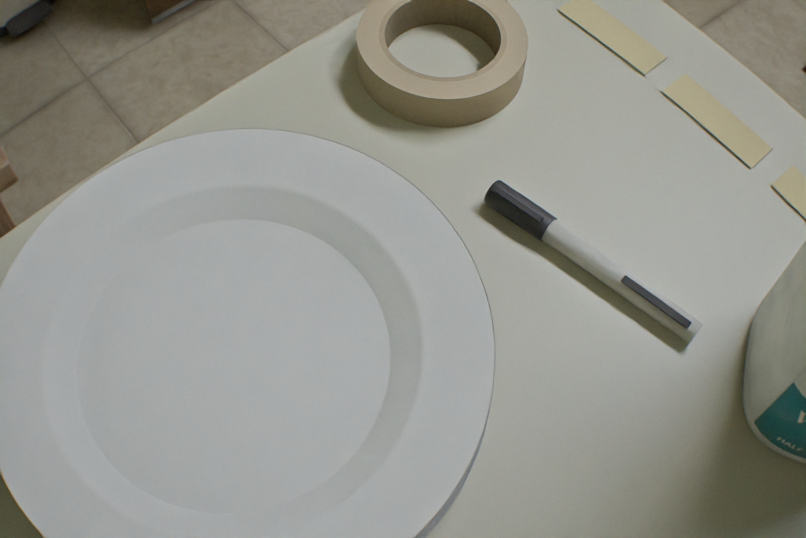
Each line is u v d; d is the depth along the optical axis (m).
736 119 0.488
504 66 0.472
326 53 0.506
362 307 0.398
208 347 0.387
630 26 0.524
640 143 0.478
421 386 0.371
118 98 1.457
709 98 0.495
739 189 0.465
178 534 0.338
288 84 0.494
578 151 0.474
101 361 0.383
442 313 0.386
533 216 0.435
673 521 0.376
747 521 0.375
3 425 0.353
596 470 0.388
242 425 0.370
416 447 0.356
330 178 0.419
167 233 0.414
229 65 1.492
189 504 0.352
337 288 0.403
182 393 0.376
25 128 1.427
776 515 0.376
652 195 0.461
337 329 0.393
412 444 0.357
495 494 0.383
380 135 0.477
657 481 0.385
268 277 0.405
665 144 0.479
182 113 1.439
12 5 1.492
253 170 0.421
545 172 0.467
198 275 0.405
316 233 0.415
